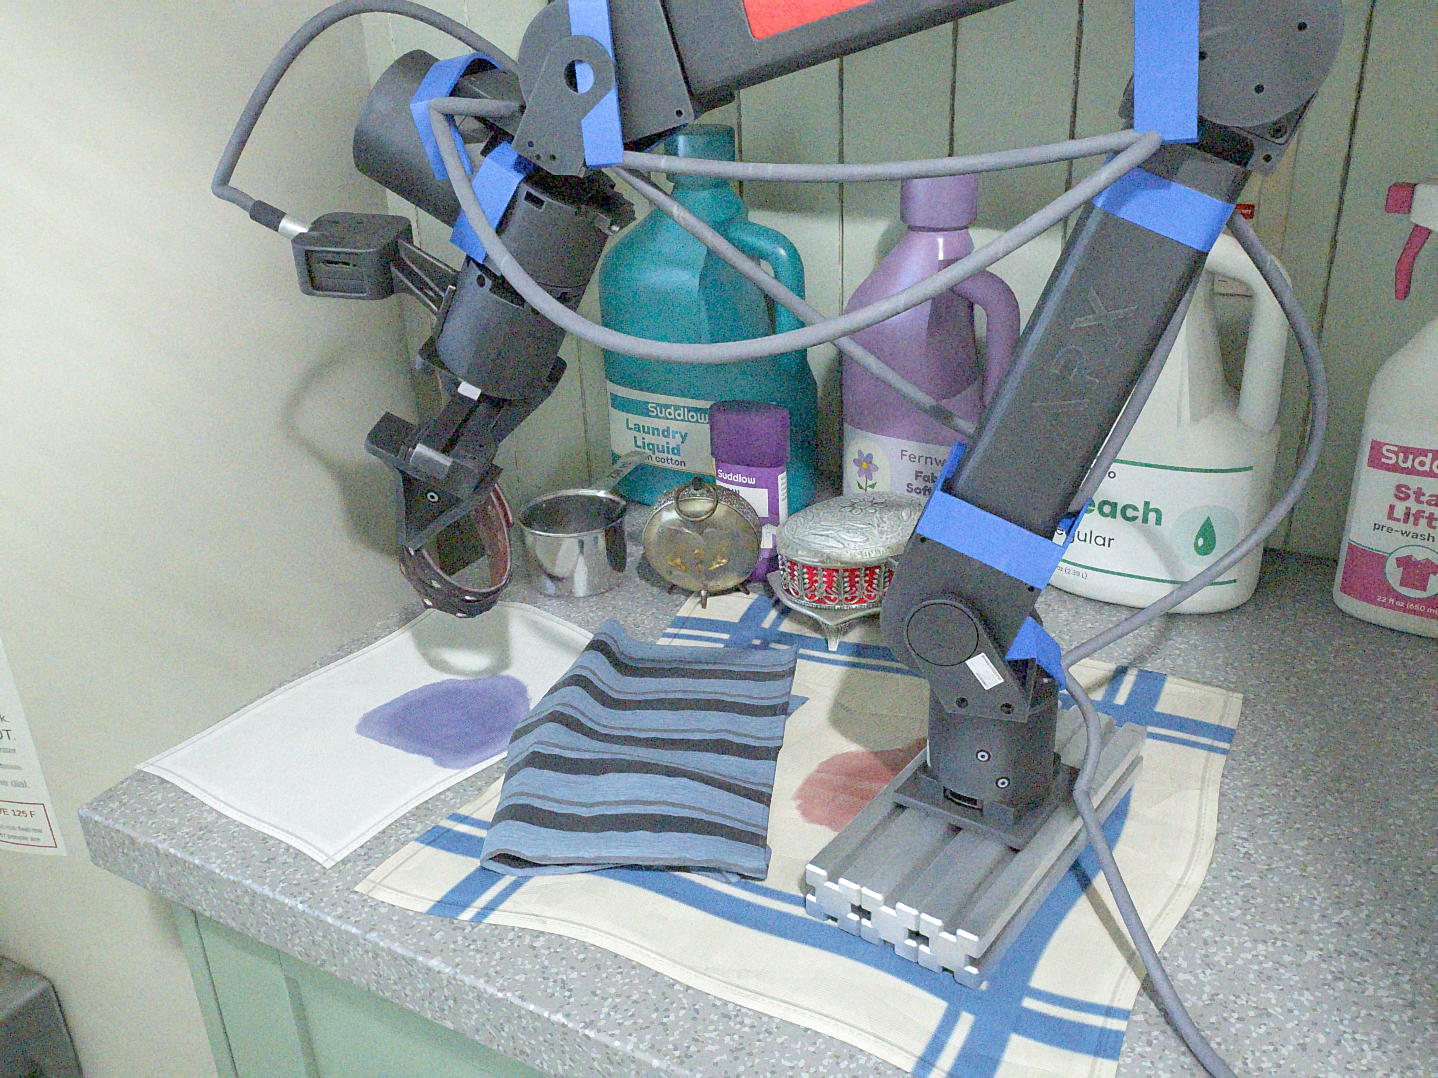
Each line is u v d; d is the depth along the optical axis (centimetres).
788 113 103.1
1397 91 82.1
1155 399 82.6
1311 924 61.4
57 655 93.1
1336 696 78.6
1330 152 85.2
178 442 89.8
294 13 88.7
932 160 49.5
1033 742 62.1
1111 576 88.6
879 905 59.9
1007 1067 54.5
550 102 54.4
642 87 53.7
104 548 90.5
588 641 88.1
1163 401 82.4
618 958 61.2
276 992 78.5
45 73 78.6
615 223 58.8
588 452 127.4
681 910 63.9
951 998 58.1
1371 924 61.3
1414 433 79.9
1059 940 61.0
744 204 100.5
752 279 56.8
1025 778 62.8
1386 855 65.6
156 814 72.8
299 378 94.6
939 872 61.0
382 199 103.9
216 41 83.8
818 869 61.6
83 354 85.2
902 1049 55.6
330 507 99.6
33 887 102.6
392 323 105.4
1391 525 82.7
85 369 85.6
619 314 101.9
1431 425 79.1
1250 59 45.6
